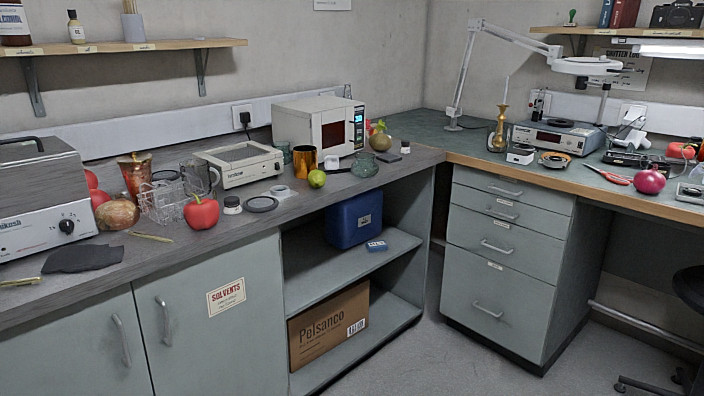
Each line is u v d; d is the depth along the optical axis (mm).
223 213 1186
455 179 1744
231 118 1616
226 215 1174
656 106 1683
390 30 2145
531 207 1550
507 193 1601
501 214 1598
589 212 1596
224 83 1610
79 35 1189
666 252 1778
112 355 997
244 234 1134
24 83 1206
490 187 1600
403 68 2291
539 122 1798
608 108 1796
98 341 966
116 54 1340
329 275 1634
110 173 1409
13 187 911
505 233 1651
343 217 1743
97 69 1316
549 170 1516
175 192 1320
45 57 1222
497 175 1610
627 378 1710
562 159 1535
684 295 1401
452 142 1833
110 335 981
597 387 1753
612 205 1391
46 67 1230
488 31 1730
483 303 1810
